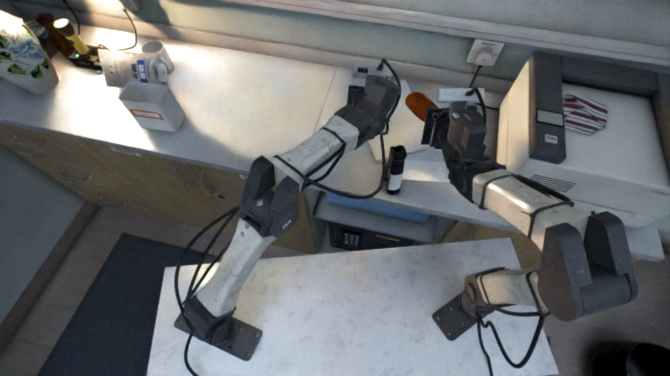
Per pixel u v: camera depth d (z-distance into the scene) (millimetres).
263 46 1204
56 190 1658
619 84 837
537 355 721
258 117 1091
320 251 1675
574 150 772
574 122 804
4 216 1449
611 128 803
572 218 422
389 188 933
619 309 1647
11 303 1556
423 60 1108
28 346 1574
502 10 910
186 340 738
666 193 734
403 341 736
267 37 1179
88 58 1166
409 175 979
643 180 732
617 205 815
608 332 1595
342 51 1154
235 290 631
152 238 1837
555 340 1579
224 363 716
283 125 1074
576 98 826
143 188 1417
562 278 402
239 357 712
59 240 1728
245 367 712
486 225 927
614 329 1602
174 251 1796
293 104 1118
